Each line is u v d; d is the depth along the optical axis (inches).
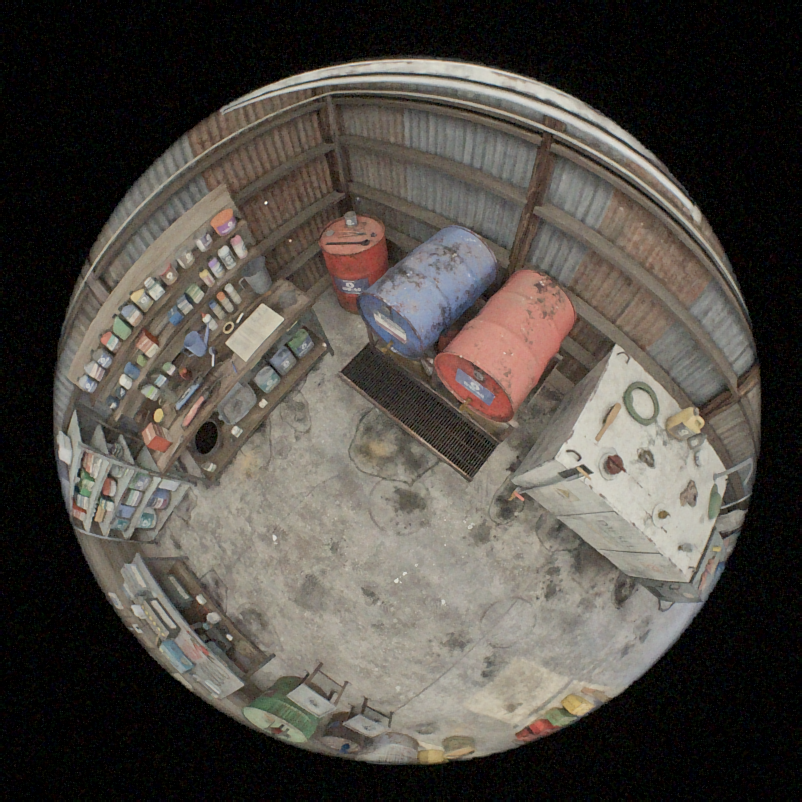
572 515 79.93
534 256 79.99
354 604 92.11
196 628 75.96
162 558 80.15
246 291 92.22
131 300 56.67
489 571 94.38
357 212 117.95
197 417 78.68
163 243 55.33
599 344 87.04
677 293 51.48
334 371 118.72
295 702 62.22
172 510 98.70
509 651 83.65
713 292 39.78
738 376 44.55
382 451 108.67
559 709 65.83
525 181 60.31
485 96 41.95
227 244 74.89
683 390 69.56
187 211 55.12
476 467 99.17
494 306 73.01
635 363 68.91
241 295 91.82
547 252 75.30
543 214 60.31
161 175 40.32
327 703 62.04
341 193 98.08
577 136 38.40
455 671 82.17
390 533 99.89
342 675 82.29
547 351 71.16
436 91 46.74
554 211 60.11
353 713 74.78
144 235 51.66
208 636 79.45
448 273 75.20
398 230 112.13
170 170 42.01
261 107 46.26
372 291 73.85
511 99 10.70
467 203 79.93
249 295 91.51
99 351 50.59
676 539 53.41
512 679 78.97
